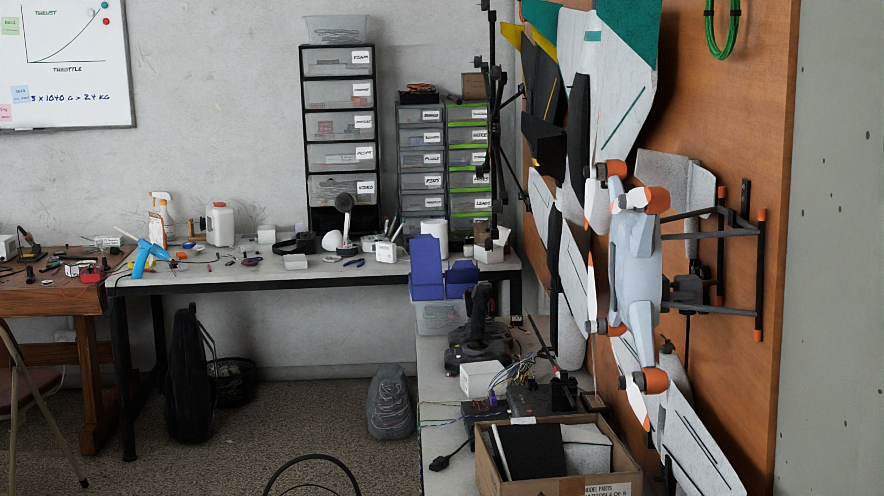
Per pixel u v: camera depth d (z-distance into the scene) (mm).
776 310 1330
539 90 3083
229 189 4631
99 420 4112
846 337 1136
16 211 4609
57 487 3788
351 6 4471
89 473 3899
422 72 4551
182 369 4042
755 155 1382
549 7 2669
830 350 1181
